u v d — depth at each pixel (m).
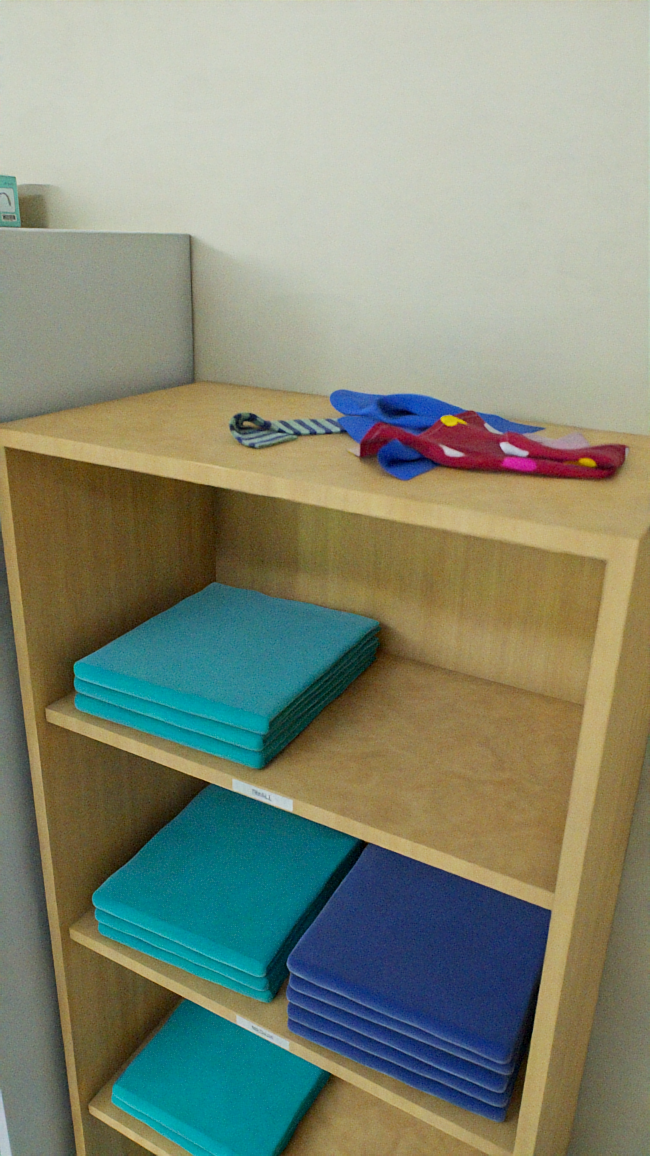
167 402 0.991
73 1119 1.219
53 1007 1.161
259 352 1.092
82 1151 1.236
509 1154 0.842
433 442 0.742
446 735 0.943
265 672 0.935
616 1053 1.169
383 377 1.020
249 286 1.069
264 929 1.019
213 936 1.005
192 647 0.987
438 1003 0.875
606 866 0.862
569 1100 1.077
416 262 0.957
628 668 0.676
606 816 0.761
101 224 1.147
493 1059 0.832
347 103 0.939
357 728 0.952
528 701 1.018
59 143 1.138
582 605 0.976
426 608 1.076
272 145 0.996
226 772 0.868
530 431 0.891
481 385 0.966
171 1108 1.168
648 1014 1.124
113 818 1.131
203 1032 1.281
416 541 1.053
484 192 0.899
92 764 1.070
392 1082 0.907
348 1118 1.206
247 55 0.976
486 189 0.897
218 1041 1.268
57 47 1.093
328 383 1.058
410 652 1.108
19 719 0.996
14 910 1.054
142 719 0.922
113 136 1.095
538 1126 0.795
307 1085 1.206
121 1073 1.260
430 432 0.812
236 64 0.986
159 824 1.229
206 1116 1.159
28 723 0.974
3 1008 1.073
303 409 0.974
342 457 0.771
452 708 0.998
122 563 1.042
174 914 1.036
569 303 0.893
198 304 1.113
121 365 1.024
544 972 0.732
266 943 0.997
